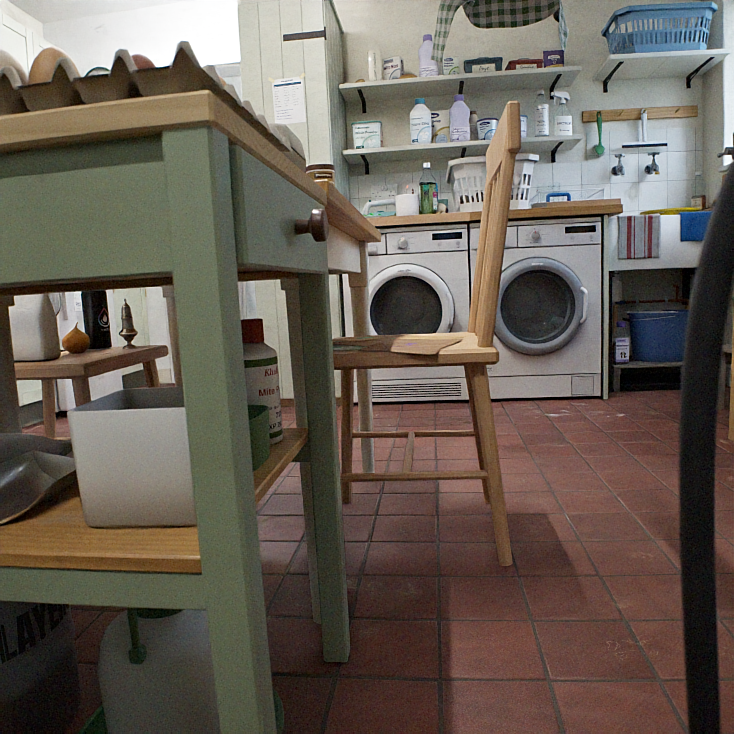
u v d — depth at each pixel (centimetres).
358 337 148.0
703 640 26.3
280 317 285.8
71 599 47.9
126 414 49.9
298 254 62.6
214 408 42.8
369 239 162.0
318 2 262.3
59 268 43.7
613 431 217.0
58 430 264.5
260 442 68.0
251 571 45.6
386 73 309.2
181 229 41.2
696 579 26.0
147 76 41.8
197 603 46.5
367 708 79.4
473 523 140.7
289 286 91.9
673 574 110.6
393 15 315.5
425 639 94.8
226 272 42.4
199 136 40.1
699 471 25.2
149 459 50.5
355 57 321.1
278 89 270.0
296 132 272.1
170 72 41.5
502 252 109.5
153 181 41.9
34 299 128.4
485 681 83.6
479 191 266.5
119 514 51.4
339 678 86.2
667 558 117.1
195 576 46.2
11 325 129.5
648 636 91.5
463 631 96.5
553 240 266.3
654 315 286.4
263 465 69.4
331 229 119.4
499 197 107.8
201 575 46.1
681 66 287.2
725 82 279.5
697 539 25.7
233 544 44.3
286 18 265.0
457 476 117.3
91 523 51.7
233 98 48.7
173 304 174.8
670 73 297.5
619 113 307.8
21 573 48.1
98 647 95.9
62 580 47.7
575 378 274.7
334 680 86.0
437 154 314.6
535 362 275.6
